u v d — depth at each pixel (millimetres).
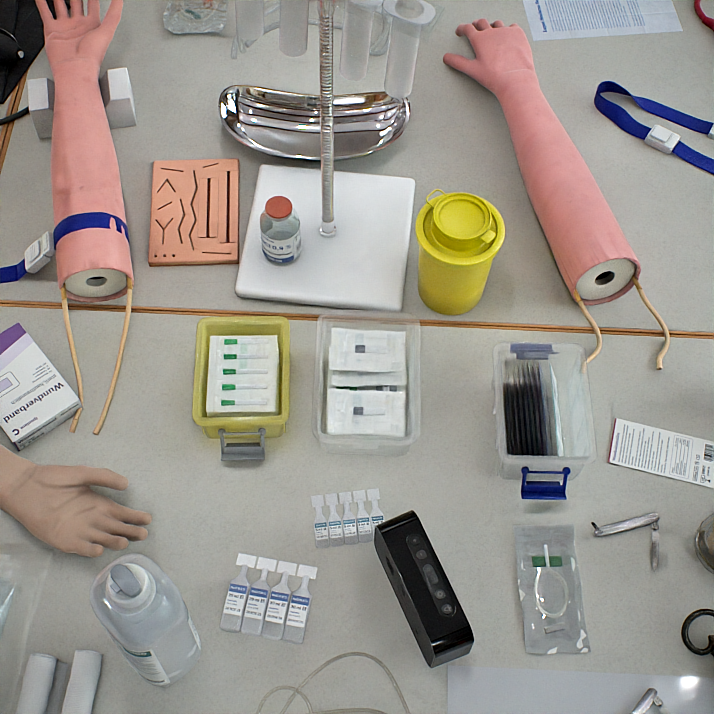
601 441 1302
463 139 1538
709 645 1166
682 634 1172
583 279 1347
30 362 1311
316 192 1457
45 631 1173
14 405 1281
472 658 1167
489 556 1226
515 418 1275
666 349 1362
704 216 1477
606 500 1263
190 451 1284
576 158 1432
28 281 1402
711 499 1266
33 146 1516
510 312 1392
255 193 1457
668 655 1173
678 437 1304
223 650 1166
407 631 1180
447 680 1154
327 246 1412
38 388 1293
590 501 1262
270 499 1255
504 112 1521
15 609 1184
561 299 1404
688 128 1556
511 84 1515
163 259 1409
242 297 1388
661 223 1470
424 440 1298
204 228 1435
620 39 1646
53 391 1292
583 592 1207
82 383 1327
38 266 1374
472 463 1284
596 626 1187
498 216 1300
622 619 1192
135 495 1254
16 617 1180
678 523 1250
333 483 1267
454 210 1284
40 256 1361
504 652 1171
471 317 1387
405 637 1177
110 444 1287
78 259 1312
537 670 1161
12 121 1539
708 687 1155
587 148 1535
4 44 1556
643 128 1552
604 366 1354
